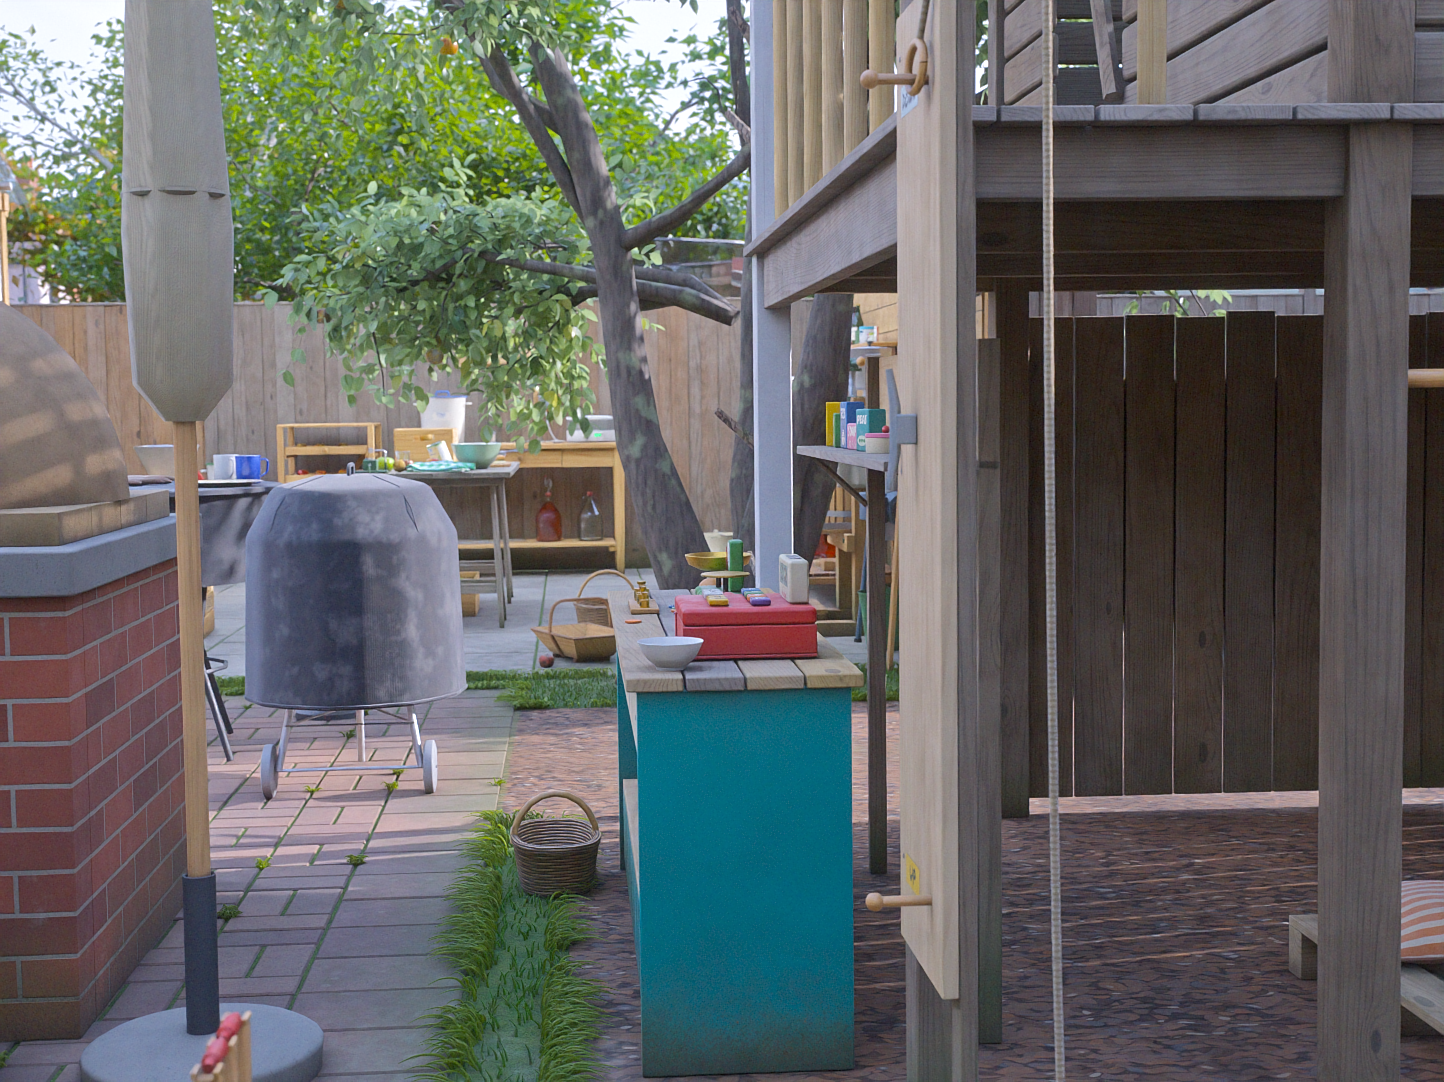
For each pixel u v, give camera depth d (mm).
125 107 2964
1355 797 2719
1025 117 2591
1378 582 2699
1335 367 2714
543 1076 3067
